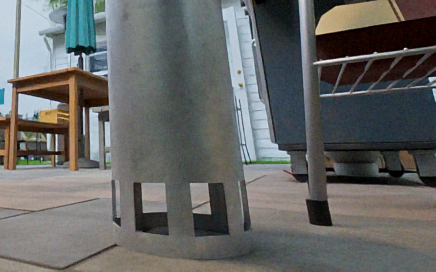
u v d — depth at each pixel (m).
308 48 0.642
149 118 0.431
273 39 1.539
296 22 1.500
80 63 4.233
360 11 0.674
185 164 0.402
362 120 1.302
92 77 3.577
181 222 0.387
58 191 1.162
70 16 4.350
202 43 0.446
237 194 0.409
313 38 0.646
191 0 0.460
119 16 0.499
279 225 0.550
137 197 0.553
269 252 0.398
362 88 1.322
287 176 1.814
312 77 0.623
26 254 0.402
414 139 1.210
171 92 0.427
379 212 0.674
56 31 8.162
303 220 0.591
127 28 0.481
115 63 0.493
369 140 1.279
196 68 0.434
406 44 0.628
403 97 1.250
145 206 0.779
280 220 0.592
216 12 0.478
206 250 0.377
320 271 0.333
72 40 4.171
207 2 0.470
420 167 1.206
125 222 0.429
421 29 0.614
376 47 0.649
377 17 0.651
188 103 0.421
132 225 0.418
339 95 0.953
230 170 0.412
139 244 0.406
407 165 2.085
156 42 0.450
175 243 0.384
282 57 1.502
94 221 0.605
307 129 0.604
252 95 5.628
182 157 0.405
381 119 1.272
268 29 1.560
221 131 0.421
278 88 1.486
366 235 0.481
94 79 3.670
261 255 0.386
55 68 8.251
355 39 0.662
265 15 1.580
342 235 0.481
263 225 0.551
